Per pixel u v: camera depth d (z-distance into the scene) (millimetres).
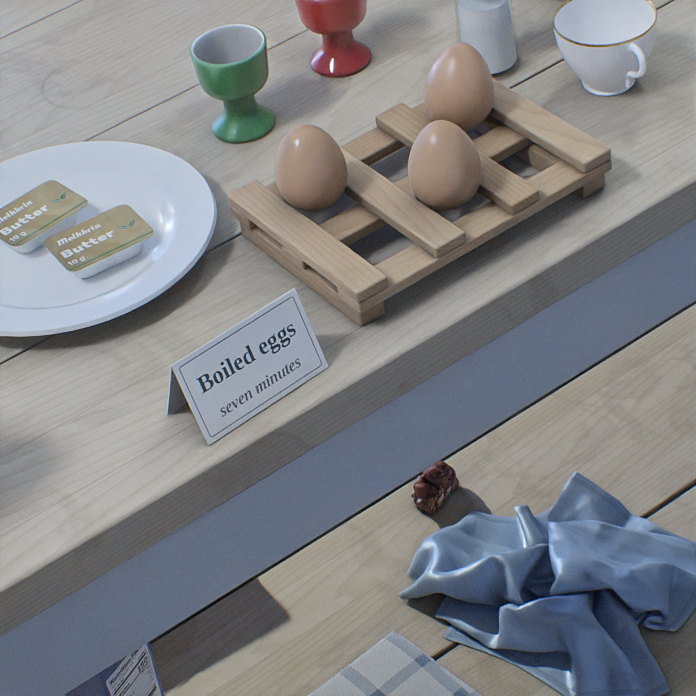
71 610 1152
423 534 1796
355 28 1420
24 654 1146
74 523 1076
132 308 1183
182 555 1187
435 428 1275
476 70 1241
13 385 1169
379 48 1396
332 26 1346
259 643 1722
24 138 1364
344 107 1346
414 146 1189
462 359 1260
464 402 1280
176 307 1206
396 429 1252
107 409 1143
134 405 1143
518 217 1201
